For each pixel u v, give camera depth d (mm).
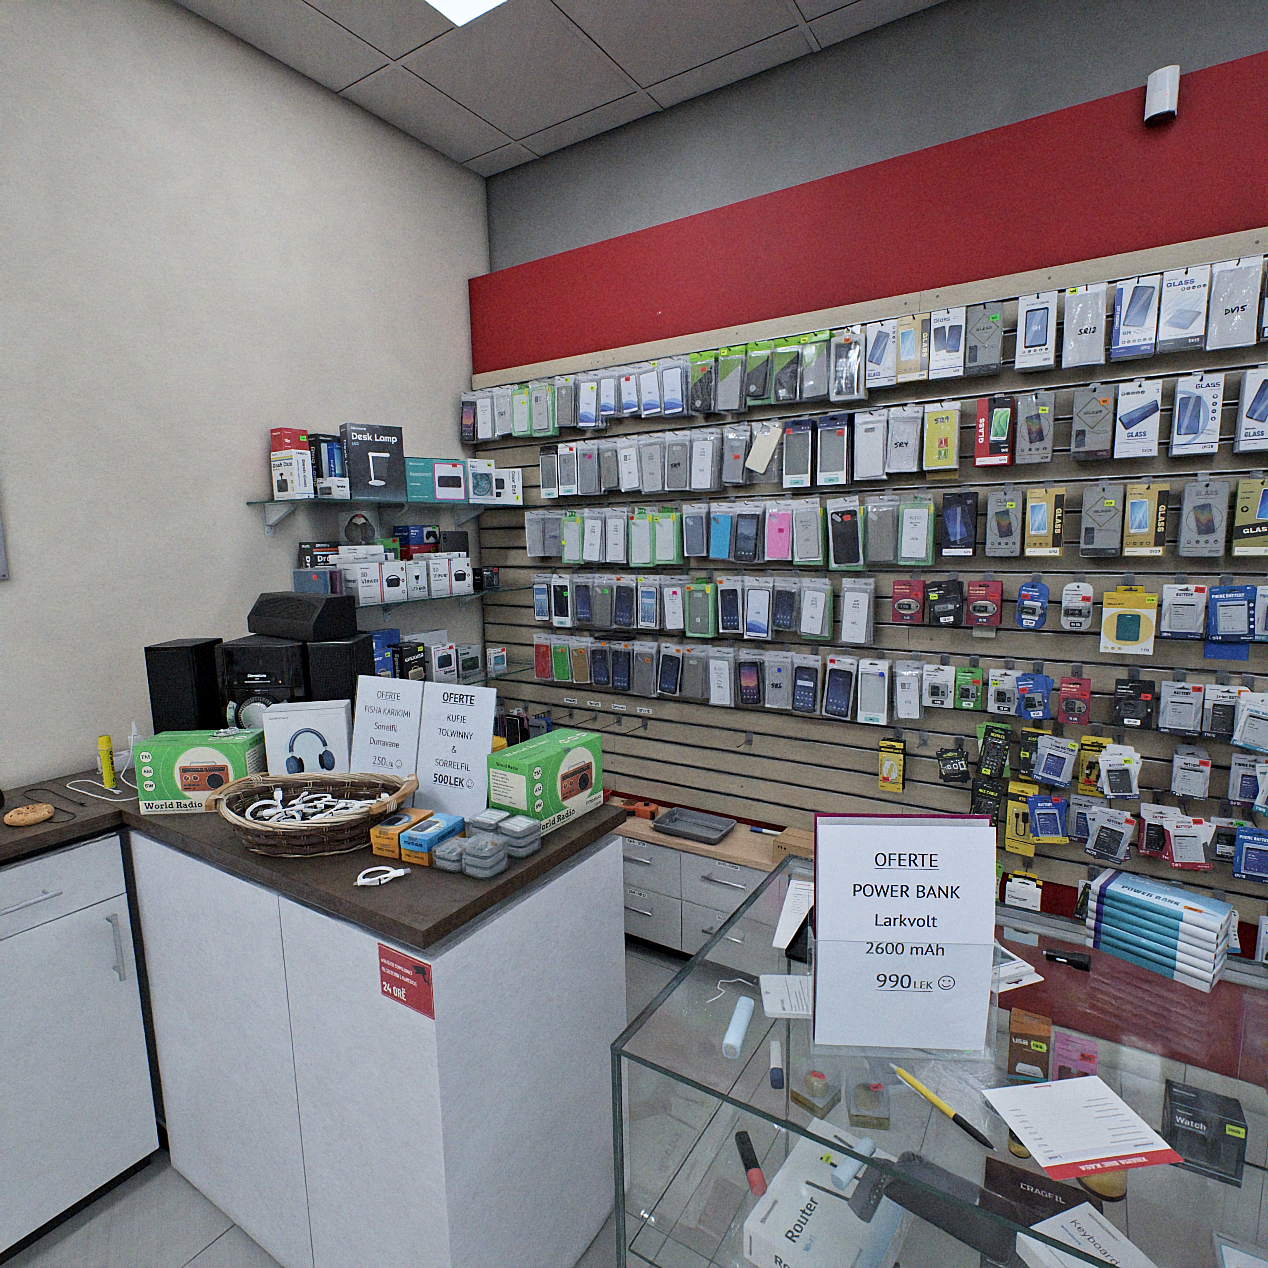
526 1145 1431
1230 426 1826
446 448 3084
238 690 1829
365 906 1244
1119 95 1874
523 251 3124
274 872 1384
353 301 2664
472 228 3135
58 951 1649
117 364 2040
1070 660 2083
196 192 2188
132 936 1897
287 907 1406
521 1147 1418
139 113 2049
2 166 1805
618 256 2722
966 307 2119
